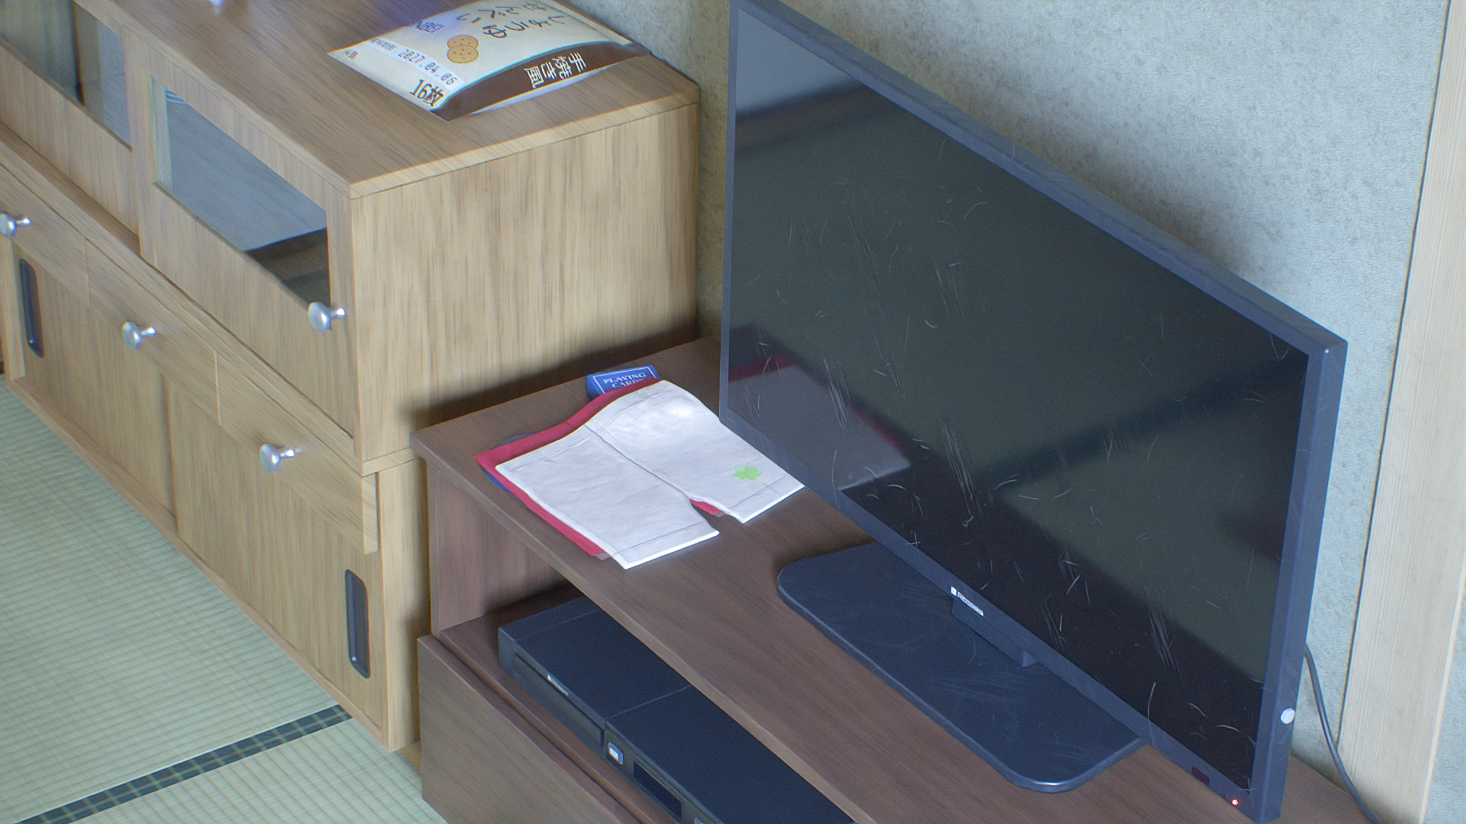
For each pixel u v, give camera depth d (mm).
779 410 3054
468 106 3248
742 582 3031
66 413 4013
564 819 3203
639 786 3120
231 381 3505
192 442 3690
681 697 3174
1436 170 2576
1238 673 2639
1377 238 2660
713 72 3344
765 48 2893
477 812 3353
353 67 3313
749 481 3154
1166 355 2588
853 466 2985
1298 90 2679
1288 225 2738
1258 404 2519
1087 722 2860
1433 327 2631
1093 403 2680
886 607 2988
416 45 3315
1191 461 2604
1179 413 2597
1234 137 2757
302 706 3658
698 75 3367
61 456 4049
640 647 3238
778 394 3047
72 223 3715
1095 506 2720
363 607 3475
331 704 3663
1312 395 2468
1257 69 2710
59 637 3742
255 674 3702
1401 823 2848
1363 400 2731
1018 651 2916
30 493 3979
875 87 2784
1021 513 2804
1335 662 2861
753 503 3128
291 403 3405
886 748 2836
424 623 3466
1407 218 2626
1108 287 2619
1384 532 2751
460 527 3289
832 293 2927
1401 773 2828
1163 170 2842
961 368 2809
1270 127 2719
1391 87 2595
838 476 3010
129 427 3864
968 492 2856
